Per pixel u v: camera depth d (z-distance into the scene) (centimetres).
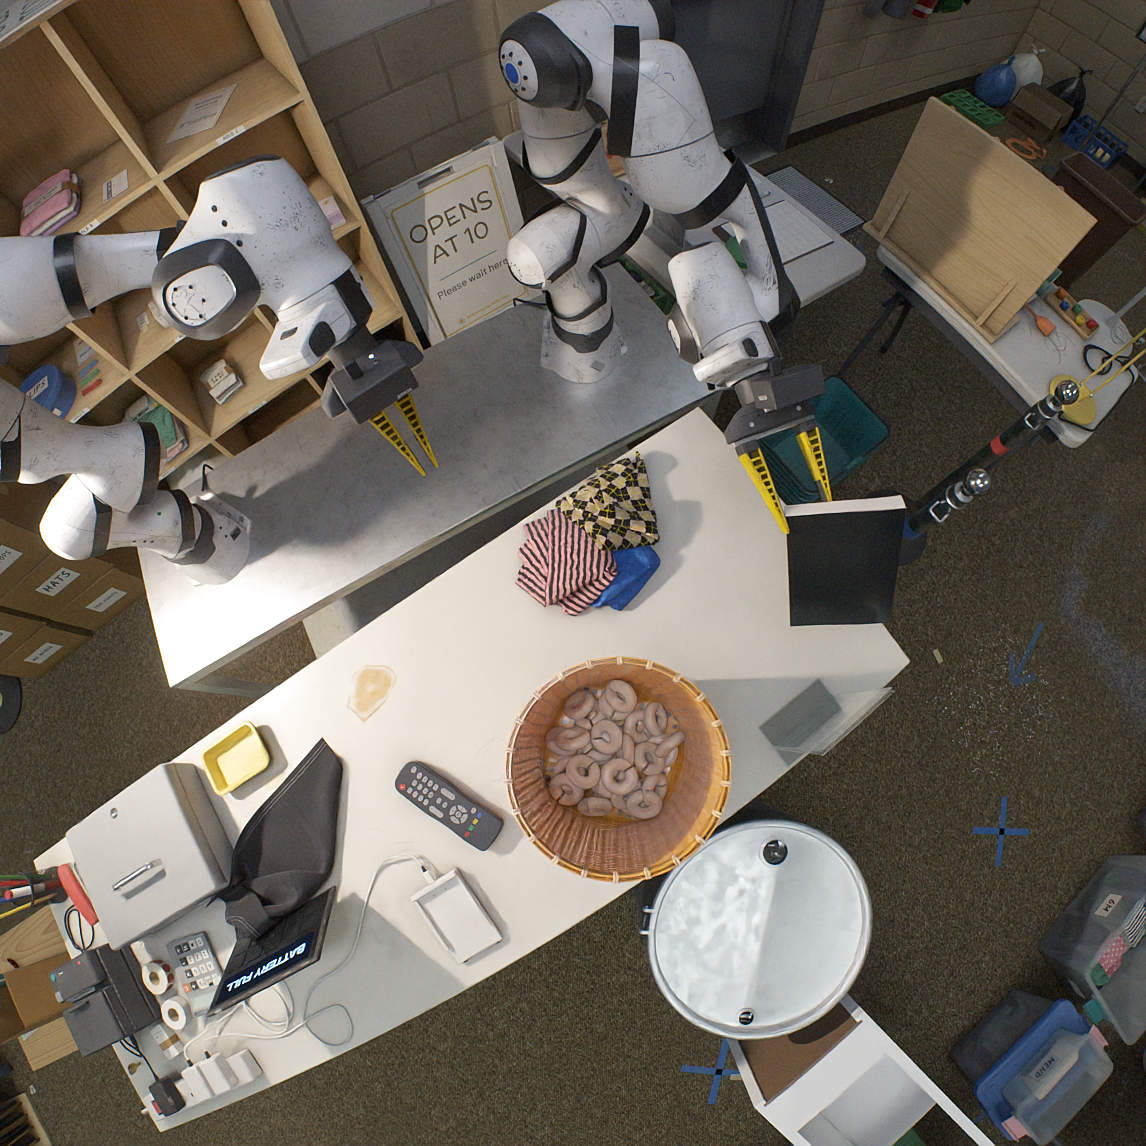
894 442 202.1
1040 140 266.3
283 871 84.7
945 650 176.2
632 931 155.9
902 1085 103.0
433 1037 147.0
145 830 79.2
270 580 101.7
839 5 185.2
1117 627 172.1
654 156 50.2
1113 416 200.9
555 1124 135.4
